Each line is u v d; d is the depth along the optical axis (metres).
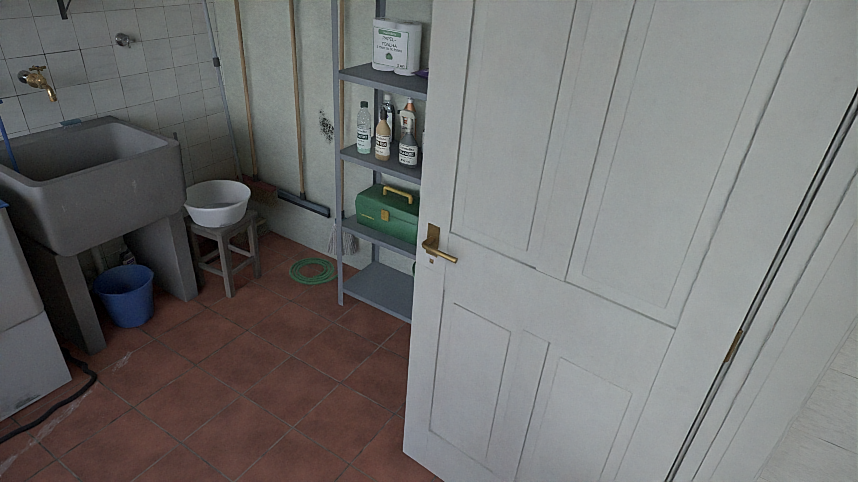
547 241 1.294
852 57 0.823
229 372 2.376
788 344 1.096
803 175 0.922
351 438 2.122
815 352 1.074
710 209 1.046
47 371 2.141
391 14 2.324
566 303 1.330
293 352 2.514
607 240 1.201
